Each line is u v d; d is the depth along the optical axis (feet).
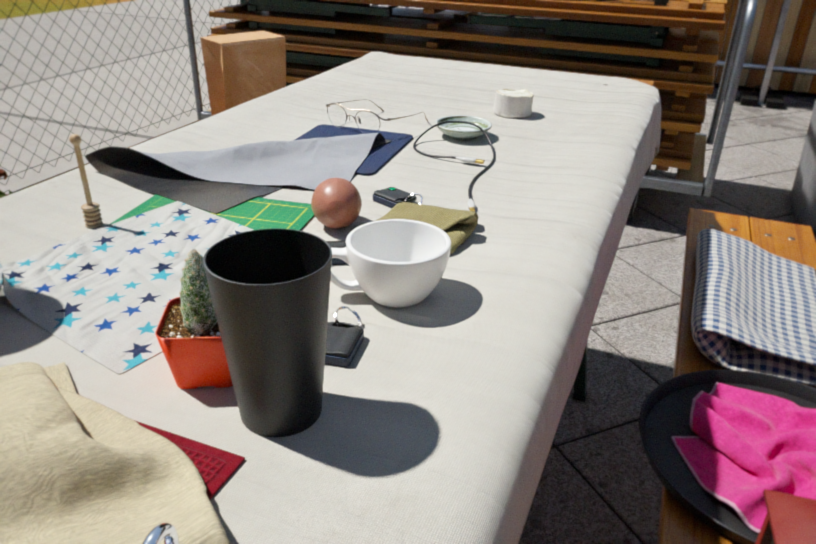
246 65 5.563
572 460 5.138
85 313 2.059
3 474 1.332
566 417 5.571
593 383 5.981
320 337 1.537
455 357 1.884
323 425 1.651
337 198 2.533
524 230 2.640
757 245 4.902
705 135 10.397
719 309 3.708
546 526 4.578
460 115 3.888
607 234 2.744
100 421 1.604
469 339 1.964
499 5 8.617
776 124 13.619
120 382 1.785
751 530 2.605
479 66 5.431
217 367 1.730
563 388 2.223
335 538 1.333
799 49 15.297
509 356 1.882
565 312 2.128
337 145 3.441
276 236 1.619
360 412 1.691
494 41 8.901
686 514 2.685
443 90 4.748
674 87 8.176
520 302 2.139
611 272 7.839
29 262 2.349
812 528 1.761
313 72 10.104
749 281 4.186
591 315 2.775
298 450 1.574
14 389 1.590
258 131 3.781
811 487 2.701
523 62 8.874
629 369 6.176
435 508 1.393
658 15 8.064
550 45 8.655
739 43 7.663
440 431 1.600
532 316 2.068
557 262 2.386
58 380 1.754
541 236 2.572
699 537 2.587
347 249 2.096
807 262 4.678
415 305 2.161
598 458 5.159
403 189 3.057
